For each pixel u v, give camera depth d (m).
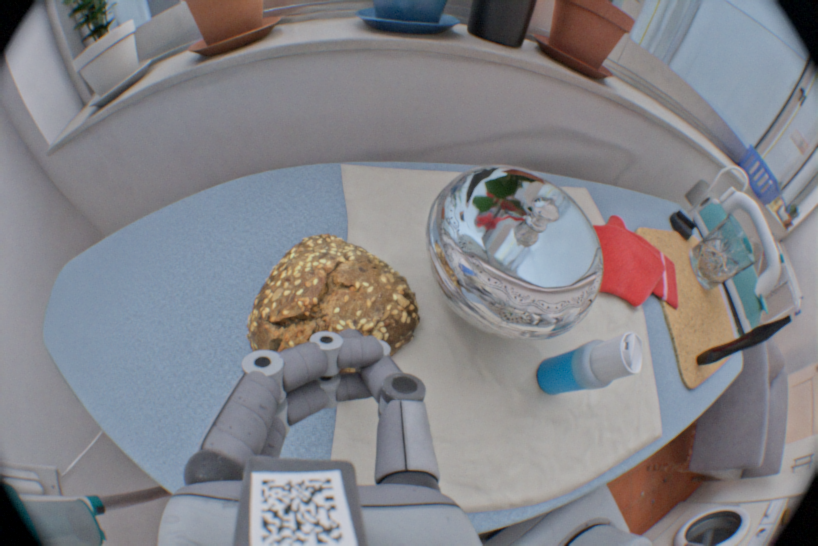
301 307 0.140
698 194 0.366
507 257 0.122
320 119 0.286
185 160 0.290
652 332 0.196
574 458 0.142
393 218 0.228
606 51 0.193
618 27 0.155
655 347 0.189
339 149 0.331
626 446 0.144
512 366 0.176
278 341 0.141
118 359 0.138
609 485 0.767
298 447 0.139
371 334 0.154
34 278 0.158
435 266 0.137
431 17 0.195
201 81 0.199
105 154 0.219
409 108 0.285
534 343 0.185
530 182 0.151
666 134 0.277
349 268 0.162
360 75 0.241
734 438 0.360
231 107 0.243
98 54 0.096
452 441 0.149
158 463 0.109
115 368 0.134
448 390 0.166
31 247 0.149
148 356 0.147
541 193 0.148
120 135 0.208
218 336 0.166
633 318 0.201
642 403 0.161
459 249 0.125
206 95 0.217
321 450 0.140
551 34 0.224
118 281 0.171
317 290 0.145
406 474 0.057
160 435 0.121
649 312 0.207
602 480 0.132
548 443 0.149
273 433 0.072
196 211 0.217
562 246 0.129
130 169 0.265
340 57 0.219
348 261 0.165
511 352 0.181
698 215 0.300
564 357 0.147
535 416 0.159
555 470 0.139
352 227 0.220
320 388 0.099
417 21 0.196
